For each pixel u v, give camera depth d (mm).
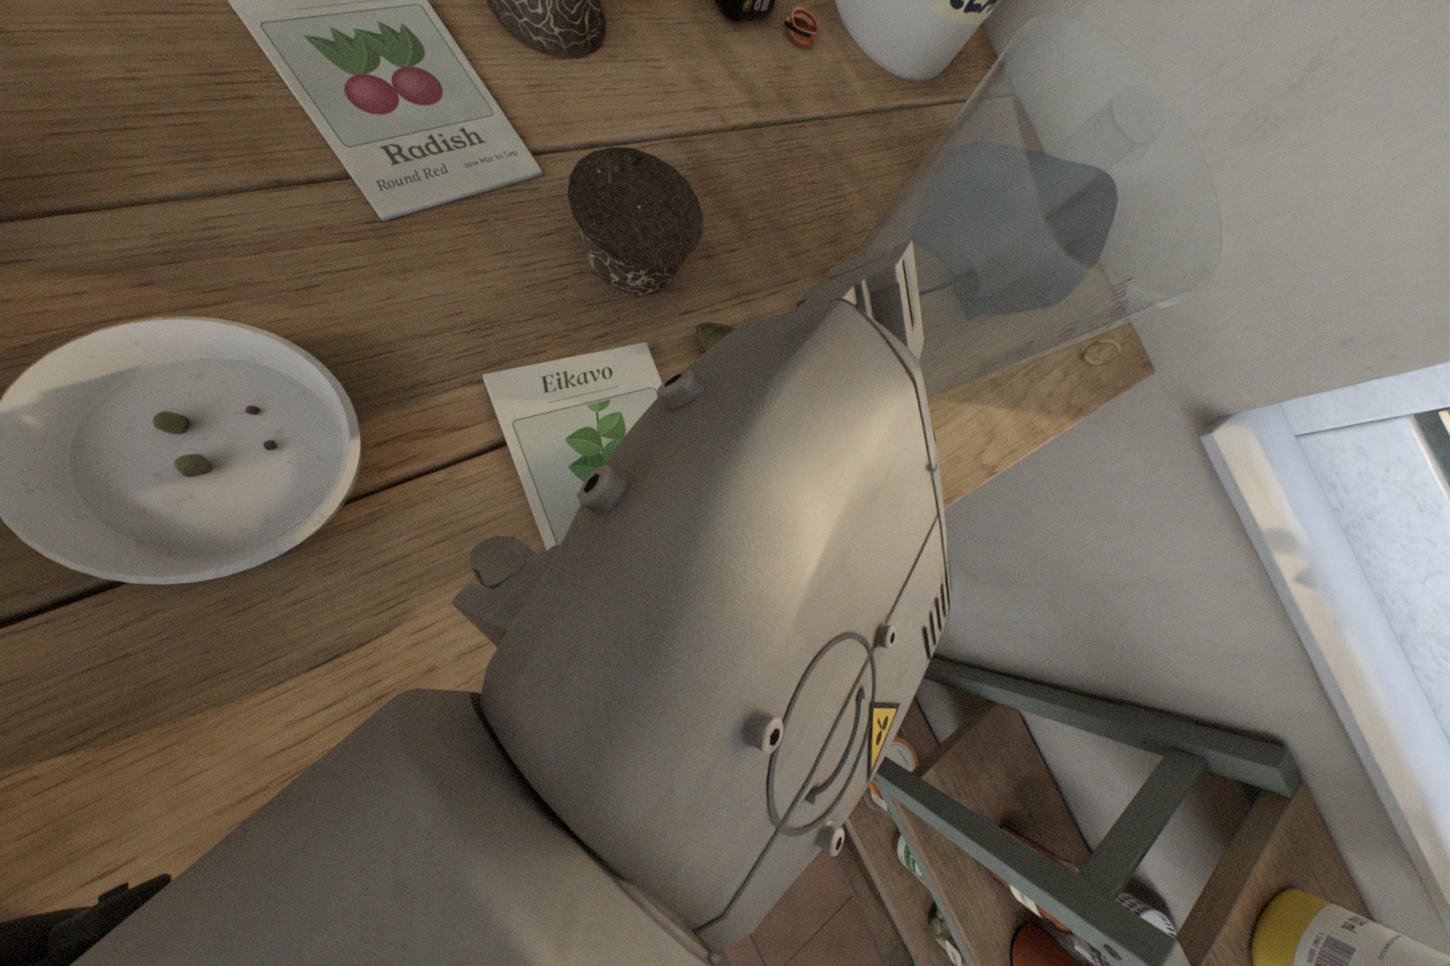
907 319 87
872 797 754
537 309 180
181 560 126
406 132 172
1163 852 506
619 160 174
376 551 149
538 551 165
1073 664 500
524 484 165
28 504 115
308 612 140
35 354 129
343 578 145
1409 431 285
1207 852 459
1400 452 291
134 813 121
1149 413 342
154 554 125
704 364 64
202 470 130
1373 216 227
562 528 167
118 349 127
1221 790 419
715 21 238
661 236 174
